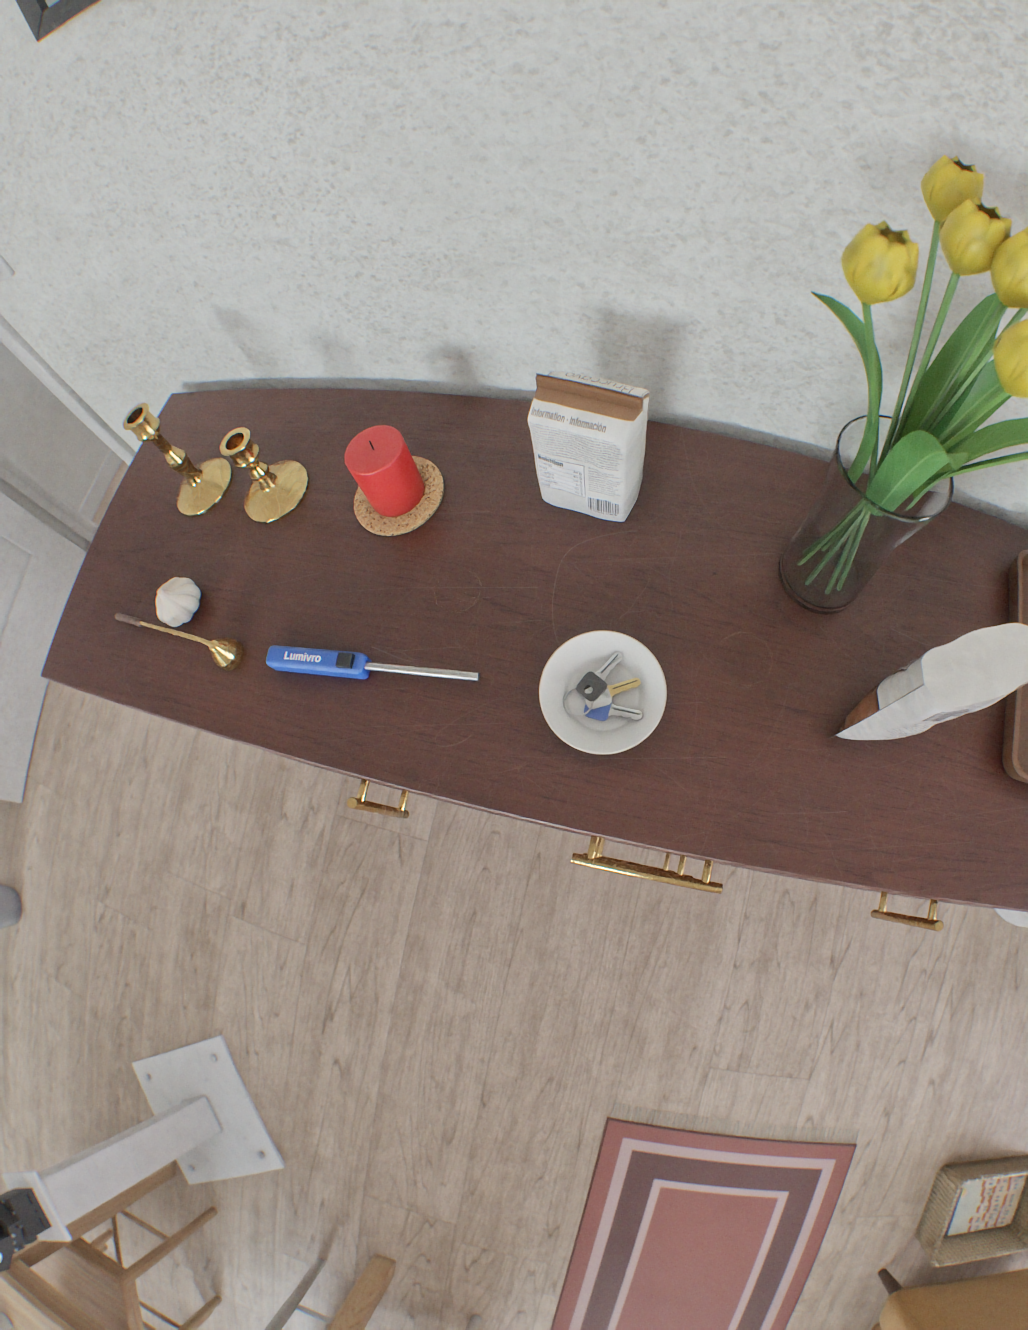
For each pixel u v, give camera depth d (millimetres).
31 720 1300
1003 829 512
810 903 1286
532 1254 1082
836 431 573
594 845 641
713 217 360
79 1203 582
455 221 393
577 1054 1206
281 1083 1160
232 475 585
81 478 1394
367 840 1299
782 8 177
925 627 554
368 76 244
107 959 1199
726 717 531
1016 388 215
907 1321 803
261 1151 1101
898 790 519
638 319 487
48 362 548
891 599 560
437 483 573
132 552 564
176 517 574
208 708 524
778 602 556
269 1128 1129
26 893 1221
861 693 538
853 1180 1132
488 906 1274
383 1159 1129
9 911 1143
